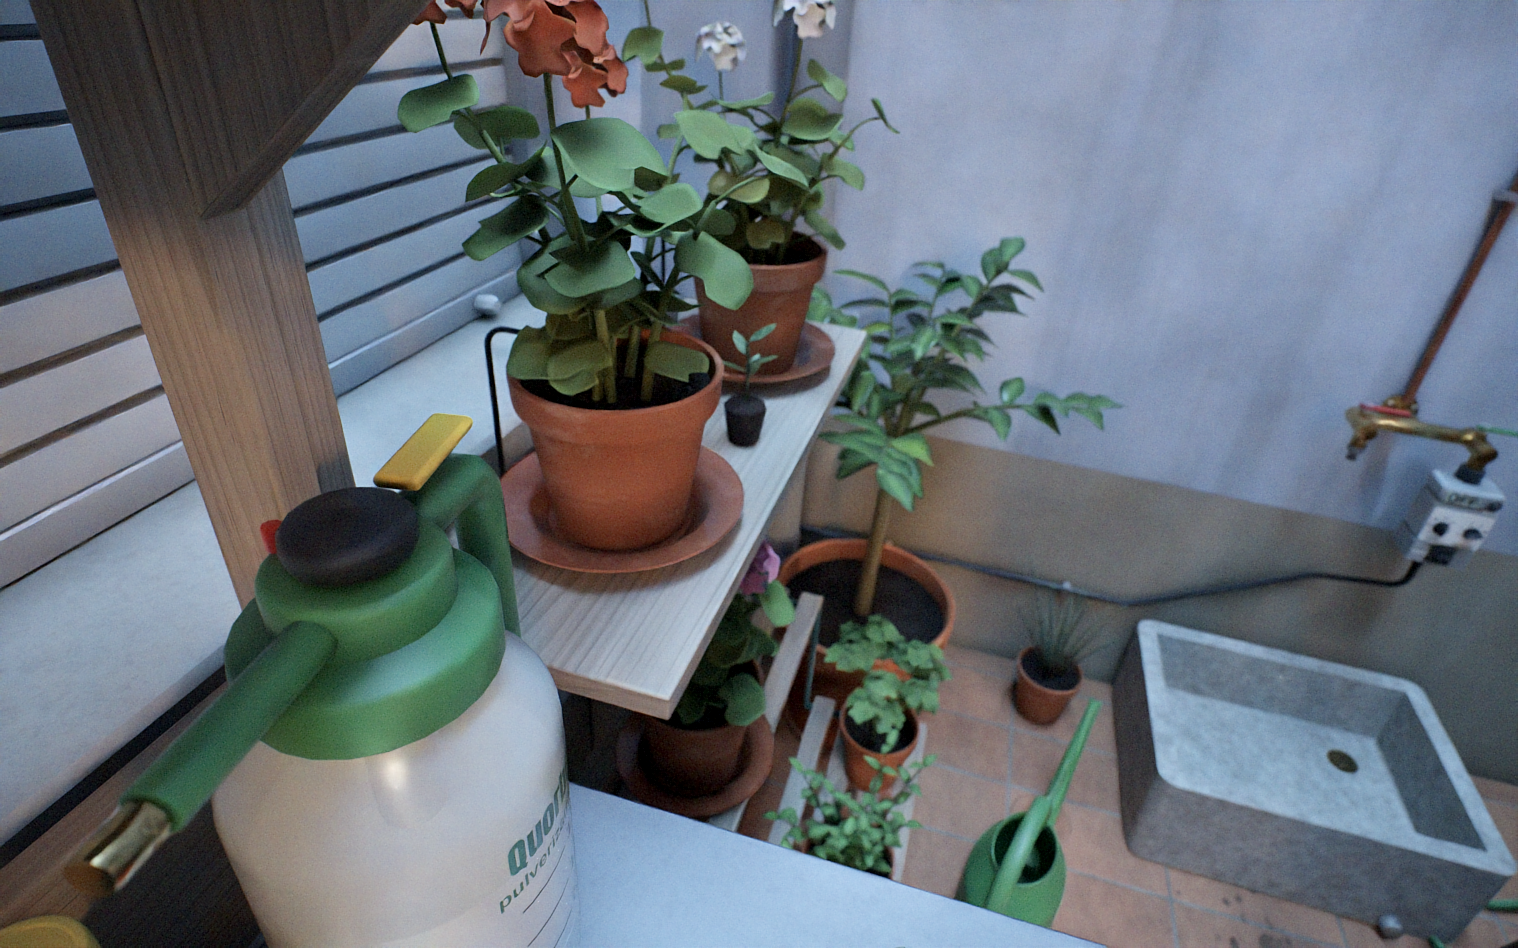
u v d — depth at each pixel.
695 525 0.631
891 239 1.450
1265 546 1.543
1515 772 1.636
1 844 0.346
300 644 0.243
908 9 1.272
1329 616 1.578
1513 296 1.246
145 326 0.327
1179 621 1.670
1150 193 1.307
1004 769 1.571
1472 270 1.229
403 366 0.740
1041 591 1.722
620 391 0.588
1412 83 1.154
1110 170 1.306
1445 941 1.343
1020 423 1.554
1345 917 1.375
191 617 0.458
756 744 1.014
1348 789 1.531
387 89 0.666
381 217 0.687
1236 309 1.357
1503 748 1.617
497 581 0.389
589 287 0.440
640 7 0.801
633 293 0.504
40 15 0.270
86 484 0.497
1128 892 1.378
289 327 0.345
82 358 0.481
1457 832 1.356
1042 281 1.417
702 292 0.844
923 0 1.261
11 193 0.429
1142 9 1.194
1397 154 1.198
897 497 0.978
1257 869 1.373
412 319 0.752
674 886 0.445
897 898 0.451
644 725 0.905
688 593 0.582
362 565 0.255
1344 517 1.478
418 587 0.266
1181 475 1.520
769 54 1.217
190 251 0.302
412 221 0.726
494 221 0.515
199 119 0.275
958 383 1.340
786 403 0.848
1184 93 1.230
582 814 0.477
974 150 1.345
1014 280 1.429
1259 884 1.388
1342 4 1.132
